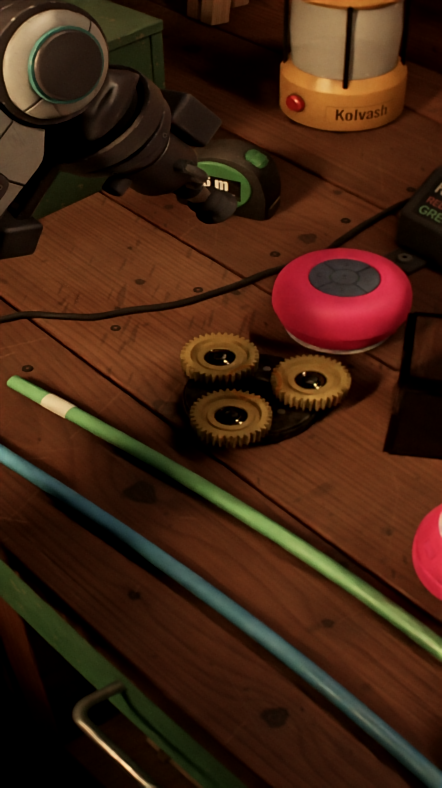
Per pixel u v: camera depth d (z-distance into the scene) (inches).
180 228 35.20
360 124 38.17
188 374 29.17
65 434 28.72
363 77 37.07
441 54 40.88
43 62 19.39
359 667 22.23
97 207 36.52
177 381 29.83
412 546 24.62
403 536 24.89
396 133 38.30
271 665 22.57
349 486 26.29
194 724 21.78
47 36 19.38
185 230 35.10
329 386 27.89
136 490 26.97
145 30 33.87
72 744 46.78
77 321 32.18
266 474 26.91
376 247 33.46
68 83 19.83
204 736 21.73
